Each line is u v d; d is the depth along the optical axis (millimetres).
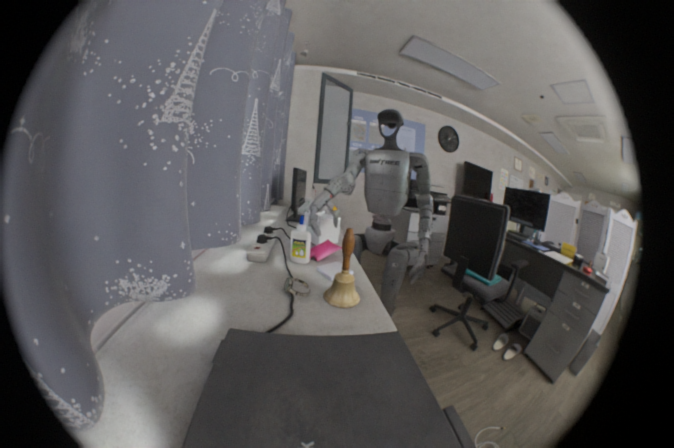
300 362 189
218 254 562
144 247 199
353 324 324
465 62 1114
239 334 218
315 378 168
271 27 534
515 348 719
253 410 120
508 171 2661
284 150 1397
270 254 610
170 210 217
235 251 602
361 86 2099
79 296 102
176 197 221
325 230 729
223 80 362
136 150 167
